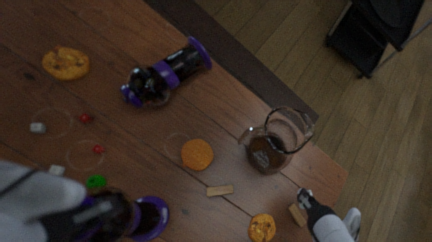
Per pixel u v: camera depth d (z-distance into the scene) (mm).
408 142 2144
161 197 609
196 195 645
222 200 672
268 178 745
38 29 572
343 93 1926
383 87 2157
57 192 218
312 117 1218
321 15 2008
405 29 1667
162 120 649
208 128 698
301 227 758
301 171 802
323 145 1729
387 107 2122
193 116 687
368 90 2062
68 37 595
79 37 606
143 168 605
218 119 716
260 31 1703
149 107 641
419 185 2085
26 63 549
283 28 1800
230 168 701
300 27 1877
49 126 543
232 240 660
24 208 207
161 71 596
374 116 2025
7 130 511
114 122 607
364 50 1957
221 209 665
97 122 584
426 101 2398
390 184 1936
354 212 487
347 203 1711
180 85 689
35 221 220
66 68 569
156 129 637
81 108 576
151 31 686
